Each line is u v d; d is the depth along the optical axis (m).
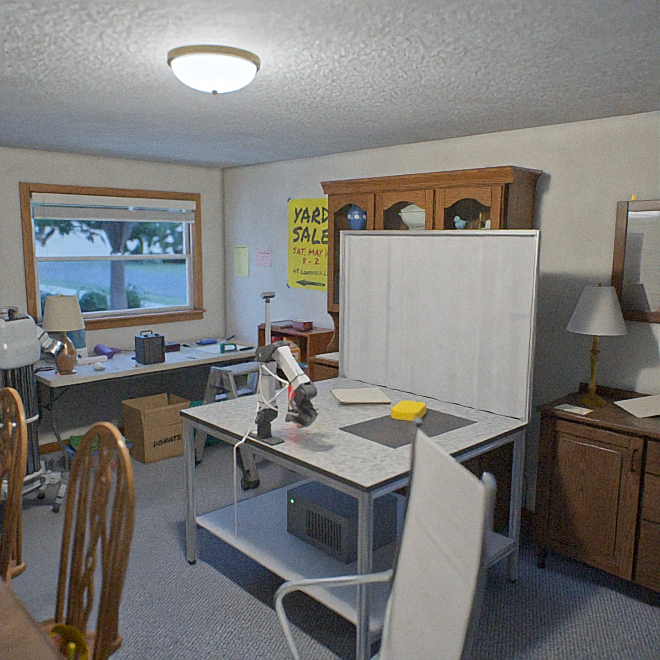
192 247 5.480
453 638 1.399
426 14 1.699
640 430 2.670
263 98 2.746
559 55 2.068
